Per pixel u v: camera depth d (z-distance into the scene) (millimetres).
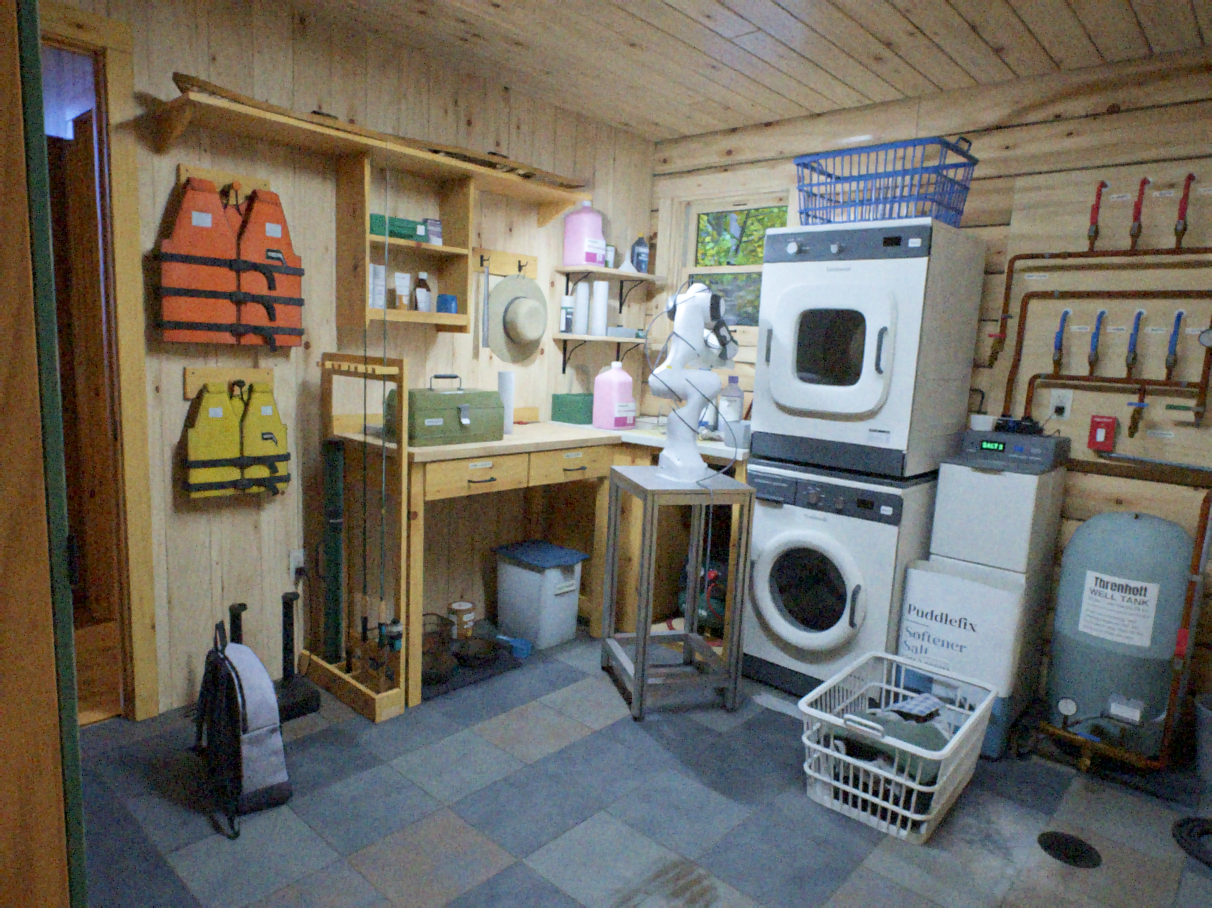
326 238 2732
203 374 2468
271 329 2531
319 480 2838
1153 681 2368
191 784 2149
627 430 3416
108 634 3141
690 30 2546
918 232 2431
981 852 2024
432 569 3277
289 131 2375
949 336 2669
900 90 3017
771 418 2841
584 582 3596
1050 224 2763
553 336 3595
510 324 3316
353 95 2734
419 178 2976
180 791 2114
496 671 2960
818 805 2198
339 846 1922
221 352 2520
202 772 2209
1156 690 2372
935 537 2699
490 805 2121
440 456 2566
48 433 862
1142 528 2389
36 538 865
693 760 2404
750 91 3116
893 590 2602
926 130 3076
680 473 2641
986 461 2649
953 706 2546
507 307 3330
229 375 2528
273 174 2566
